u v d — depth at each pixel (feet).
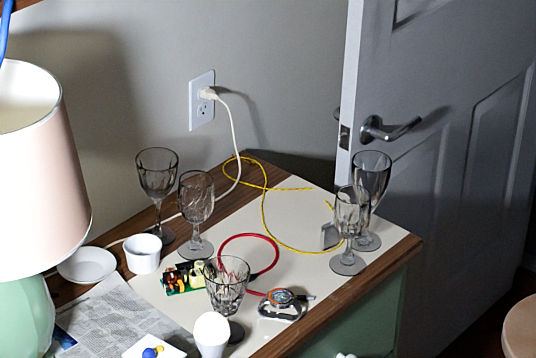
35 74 6.110
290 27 8.682
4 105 6.321
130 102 7.630
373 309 7.830
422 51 8.704
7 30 5.552
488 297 11.584
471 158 10.105
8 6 5.567
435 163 9.627
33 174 5.687
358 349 7.883
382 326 8.037
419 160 9.351
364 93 8.288
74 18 6.965
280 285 7.433
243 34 8.279
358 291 7.436
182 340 6.988
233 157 8.594
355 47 8.030
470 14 9.065
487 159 10.350
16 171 5.625
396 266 7.710
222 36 8.106
